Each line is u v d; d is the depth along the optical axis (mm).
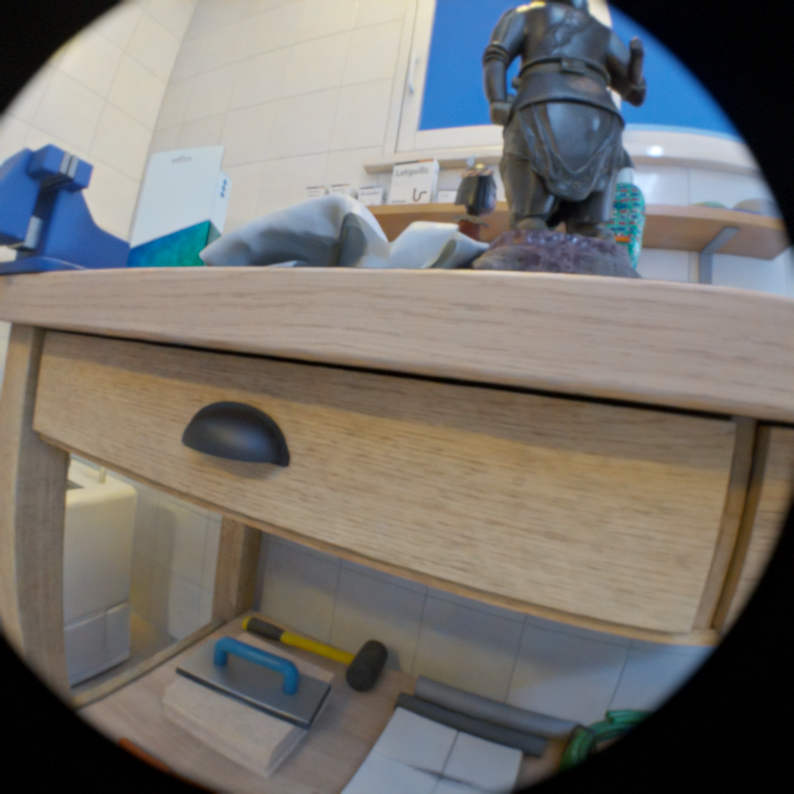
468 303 180
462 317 181
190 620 1014
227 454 264
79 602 761
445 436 234
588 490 202
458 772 460
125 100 1134
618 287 156
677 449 187
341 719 588
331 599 858
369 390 256
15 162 318
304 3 1053
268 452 268
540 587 206
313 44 1019
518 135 260
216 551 993
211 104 1154
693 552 178
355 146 932
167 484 319
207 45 1205
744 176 601
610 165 244
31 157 328
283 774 458
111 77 1067
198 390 313
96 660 796
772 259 570
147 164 1249
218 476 298
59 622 458
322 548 275
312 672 629
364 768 459
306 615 879
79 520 759
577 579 200
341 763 495
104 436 358
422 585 783
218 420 278
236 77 1124
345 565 852
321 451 266
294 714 511
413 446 241
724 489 175
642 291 152
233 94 1120
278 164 1020
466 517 226
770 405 130
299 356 250
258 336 225
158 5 1125
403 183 788
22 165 322
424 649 768
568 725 555
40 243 365
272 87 1060
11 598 409
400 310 193
